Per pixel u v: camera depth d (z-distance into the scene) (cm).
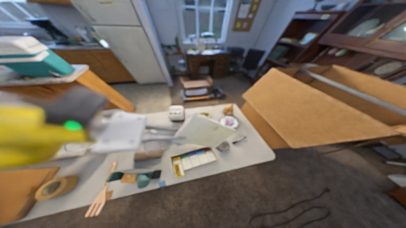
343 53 112.4
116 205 89.0
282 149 132.8
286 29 152.7
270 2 177.4
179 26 182.8
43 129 11.5
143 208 88.2
